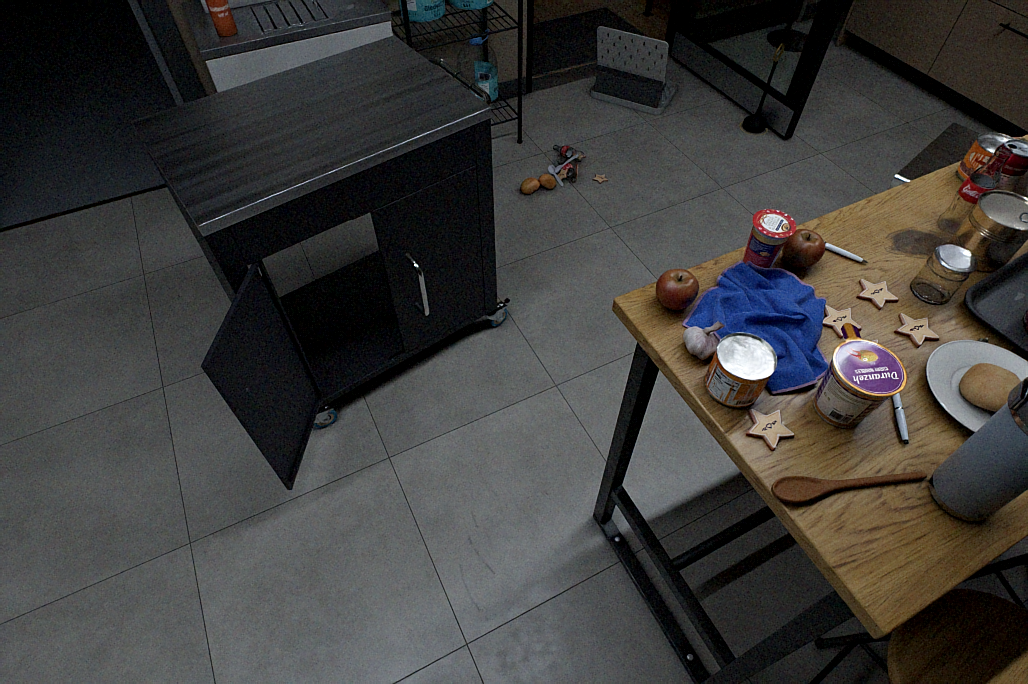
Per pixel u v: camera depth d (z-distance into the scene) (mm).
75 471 1856
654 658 1544
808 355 935
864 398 803
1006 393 867
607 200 2678
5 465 1866
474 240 1827
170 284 2348
